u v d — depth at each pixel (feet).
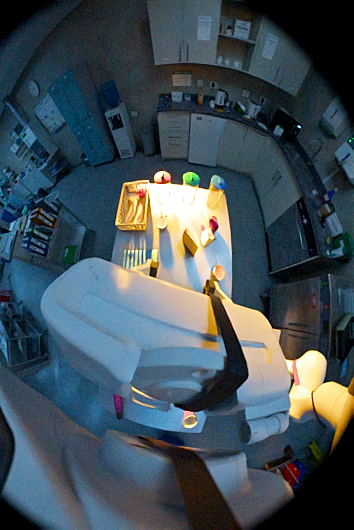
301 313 1.535
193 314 0.236
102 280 0.269
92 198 6.577
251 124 2.285
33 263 3.726
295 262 2.128
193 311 0.243
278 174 2.499
